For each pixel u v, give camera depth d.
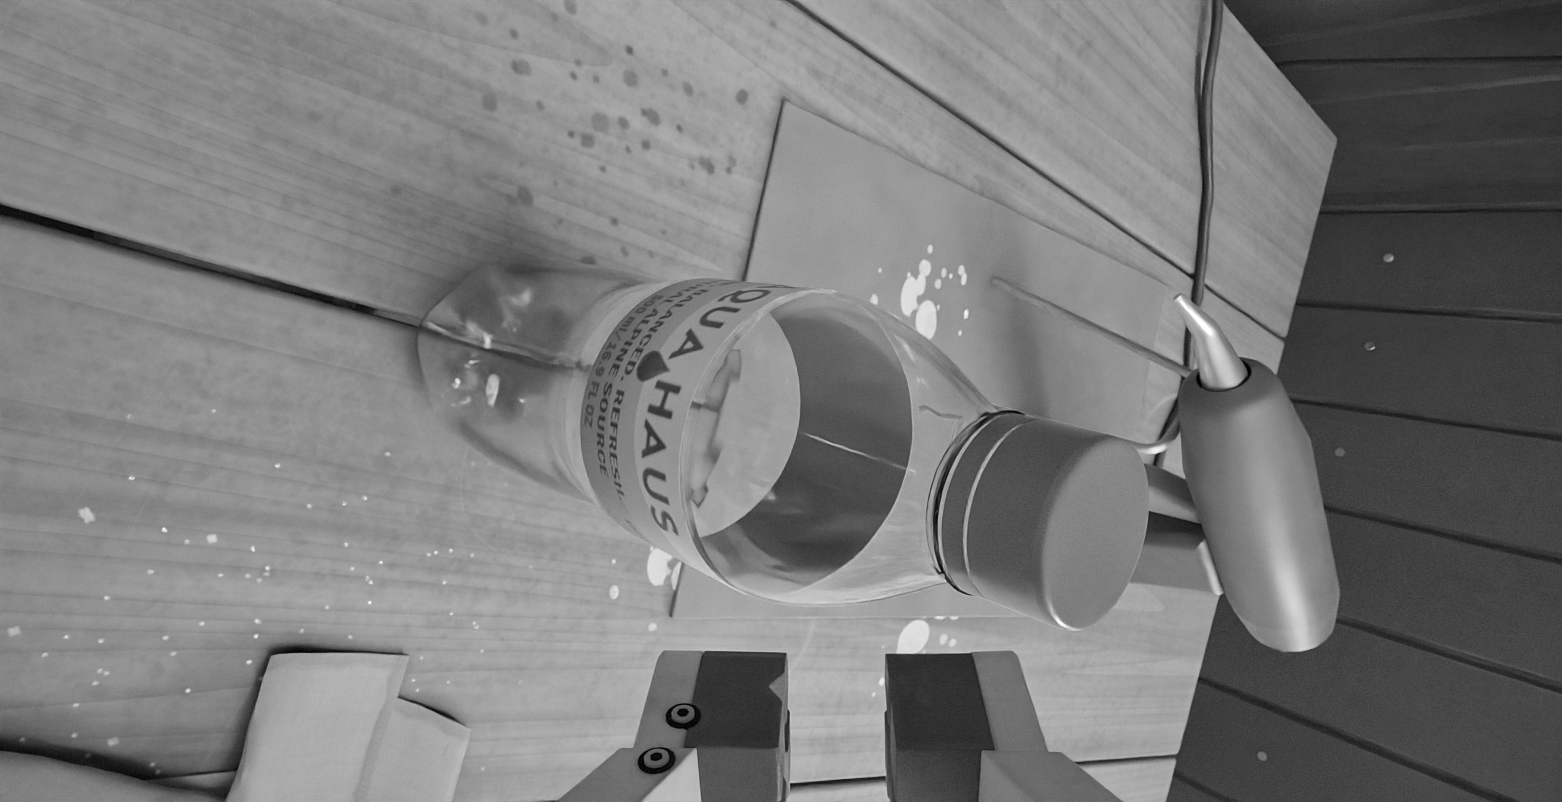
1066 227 0.454
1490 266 0.764
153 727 0.237
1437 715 0.721
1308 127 0.608
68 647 0.223
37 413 0.213
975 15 0.390
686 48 0.305
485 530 0.286
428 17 0.253
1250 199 0.572
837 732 0.403
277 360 0.242
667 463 0.154
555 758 0.314
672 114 0.306
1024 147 0.424
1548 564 0.691
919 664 0.097
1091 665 0.534
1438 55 0.591
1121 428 0.510
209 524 0.238
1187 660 0.613
